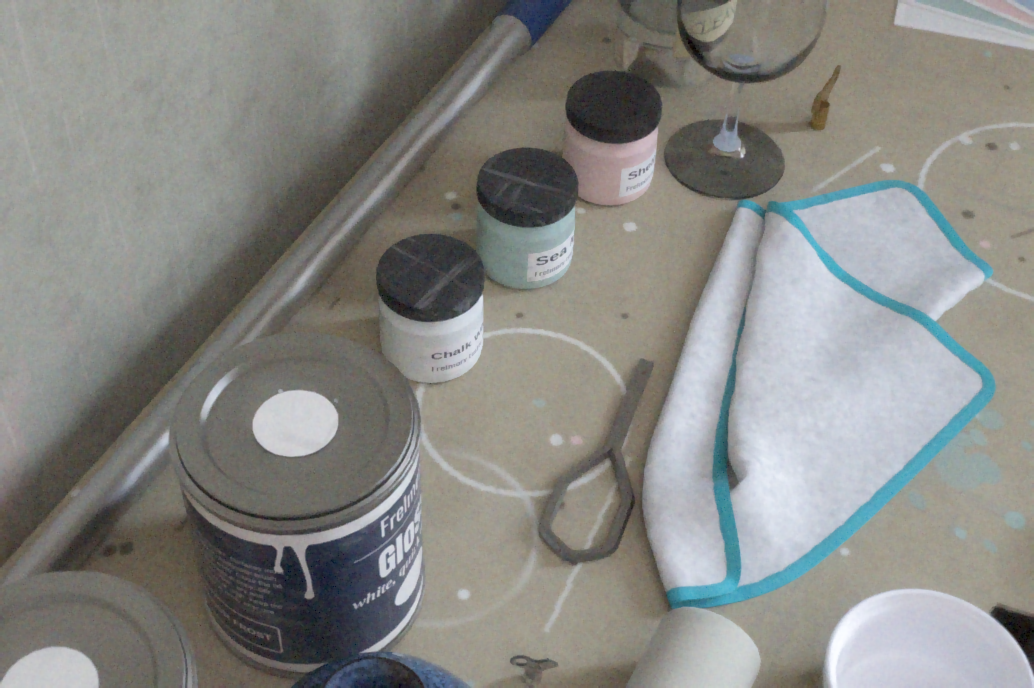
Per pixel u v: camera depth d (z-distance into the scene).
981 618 0.675
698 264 0.880
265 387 0.650
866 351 0.826
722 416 0.799
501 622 0.716
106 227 0.760
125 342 0.816
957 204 0.921
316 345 0.663
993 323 0.856
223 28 0.790
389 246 0.883
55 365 0.764
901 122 0.972
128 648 0.564
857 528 0.755
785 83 0.996
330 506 0.605
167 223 0.810
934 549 0.751
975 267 0.874
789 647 0.711
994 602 0.731
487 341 0.835
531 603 0.723
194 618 0.712
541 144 0.947
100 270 0.769
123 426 0.847
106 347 0.801
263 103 0.856
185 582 0.726
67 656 0.560
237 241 0.887
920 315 0.844
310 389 0.650
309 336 0.666
